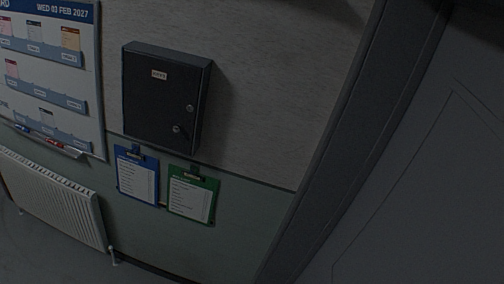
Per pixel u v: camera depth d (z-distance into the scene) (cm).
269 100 91.0
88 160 128.5
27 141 135.0
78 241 179.5
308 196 91.0
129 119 97.8
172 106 90.8
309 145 96.8
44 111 116.1
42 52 96.2
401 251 50.1
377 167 76.1
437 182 45.8
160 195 129.0
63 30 90.4
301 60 81.6
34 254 158.3
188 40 85.4
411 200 53.1
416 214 49.6
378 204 67.4
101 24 87.8
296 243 105.7
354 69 67.4
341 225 89.8
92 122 112.1
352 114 72.4
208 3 77.8
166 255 160.1
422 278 40.2
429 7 53.2
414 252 45.6
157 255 163.0
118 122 110.2
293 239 104.6
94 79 99.6
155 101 91.1
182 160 113.4
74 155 120.4
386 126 70.6
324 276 87.6
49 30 91.6
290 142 97.8
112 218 152.2
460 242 34.4
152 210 137.2
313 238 102.1
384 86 66.2
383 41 60.4
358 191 84.9
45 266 154.8
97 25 86.9
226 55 85.7
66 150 122.7
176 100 89.2
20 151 142.8
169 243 151.2
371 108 70.2
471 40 43.0
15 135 135.6
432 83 56.3
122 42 90.2
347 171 82.5
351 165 81.0
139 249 164.7
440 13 52.2
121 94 102.2
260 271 124.4
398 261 49.8
